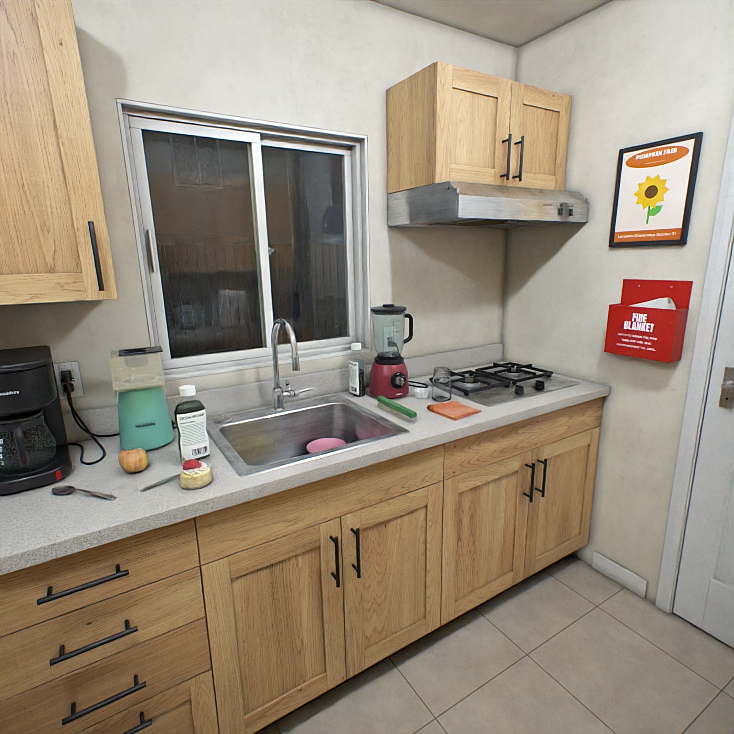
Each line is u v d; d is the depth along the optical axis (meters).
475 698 1.562
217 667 1.248
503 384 1.965
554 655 1.723
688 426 1.743
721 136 1.547
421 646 1.769
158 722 1.196
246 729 1.340
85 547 0.989
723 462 1.676
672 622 1.870
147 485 1.188
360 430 1.730
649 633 1.818
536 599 2.000
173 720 1.217
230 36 1.513
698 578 1.807
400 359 1.863
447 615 1.736
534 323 2.294
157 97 1.437
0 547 0.945
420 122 1.695
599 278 1.973
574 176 2.007
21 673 0.995
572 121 1.981
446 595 1.710
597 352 2.028
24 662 0.993
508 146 1.776
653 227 1.750
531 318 2.305
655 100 1.700
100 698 1.095
